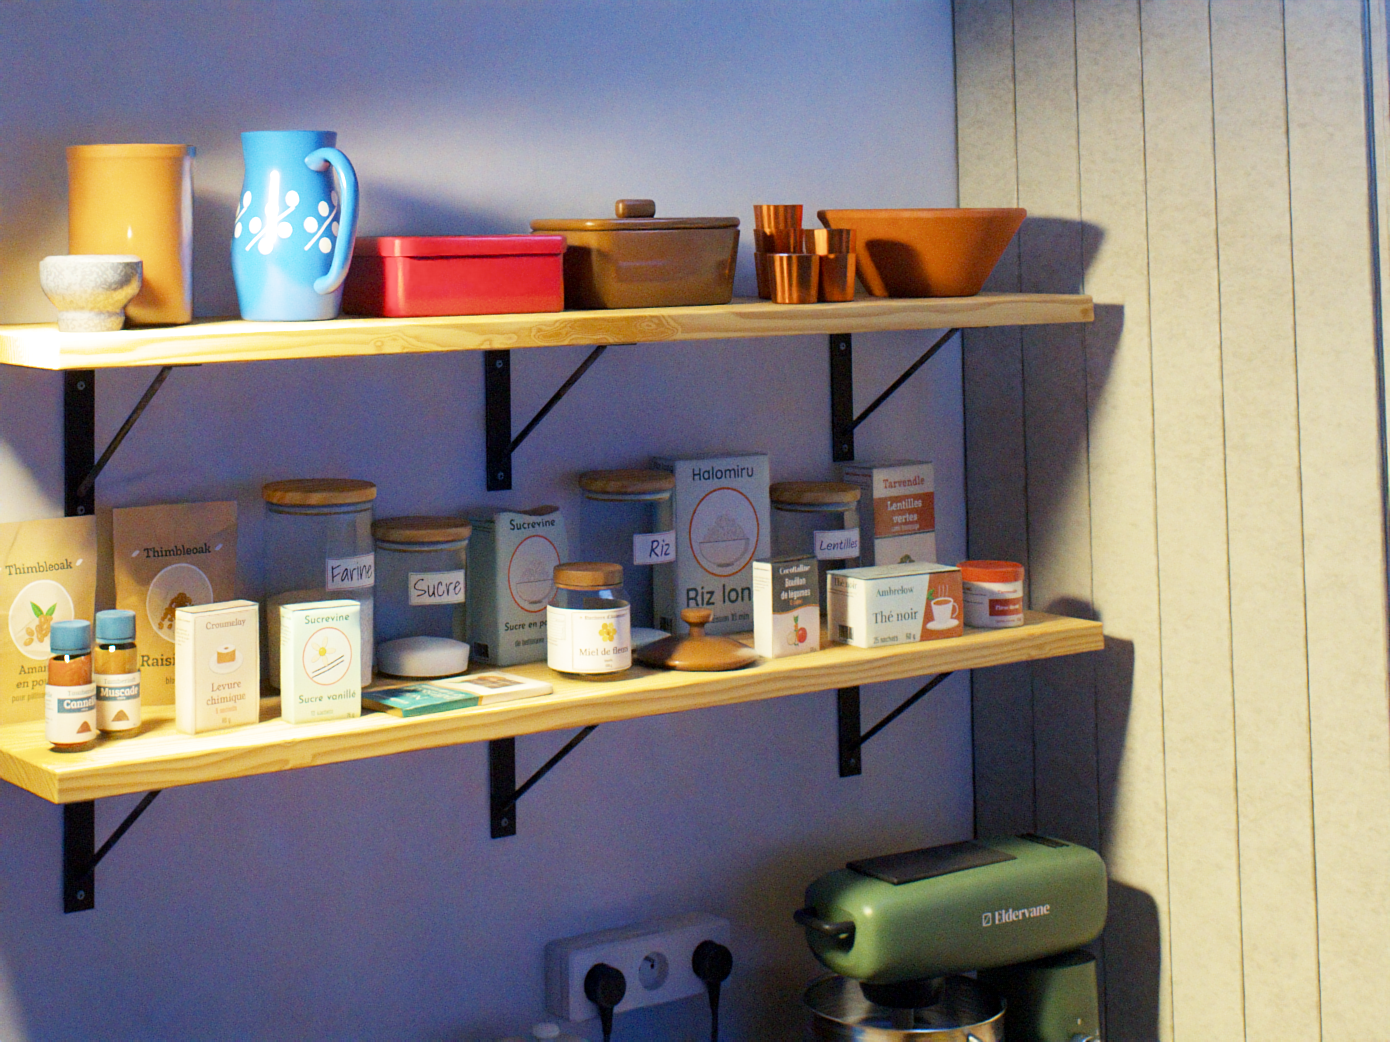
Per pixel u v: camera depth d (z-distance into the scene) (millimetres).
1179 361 2710
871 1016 2676
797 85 2881
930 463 2859
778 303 2590
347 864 2490
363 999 2489
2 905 2293
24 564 2269
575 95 2710
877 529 2797
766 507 2712
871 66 2945
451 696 2302
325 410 2514
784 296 2584
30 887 2309
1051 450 2861
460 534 2450
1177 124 2724
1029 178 2904
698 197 2791
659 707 2390
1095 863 2653
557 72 2699
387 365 2557
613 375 2710
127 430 2279
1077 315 2733
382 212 2567
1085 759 2803
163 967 2375
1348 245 2534
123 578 2326
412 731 2240
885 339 2926
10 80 2356
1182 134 2718
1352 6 2540
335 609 2254
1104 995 2771
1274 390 2604
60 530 2299
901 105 2966
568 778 2641
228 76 2482
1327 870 2530
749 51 2846
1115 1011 2754
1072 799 2817
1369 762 2493
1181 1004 2678
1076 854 2653
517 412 2639
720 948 2647
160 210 2241
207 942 2402
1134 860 2739
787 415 2838
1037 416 2881
